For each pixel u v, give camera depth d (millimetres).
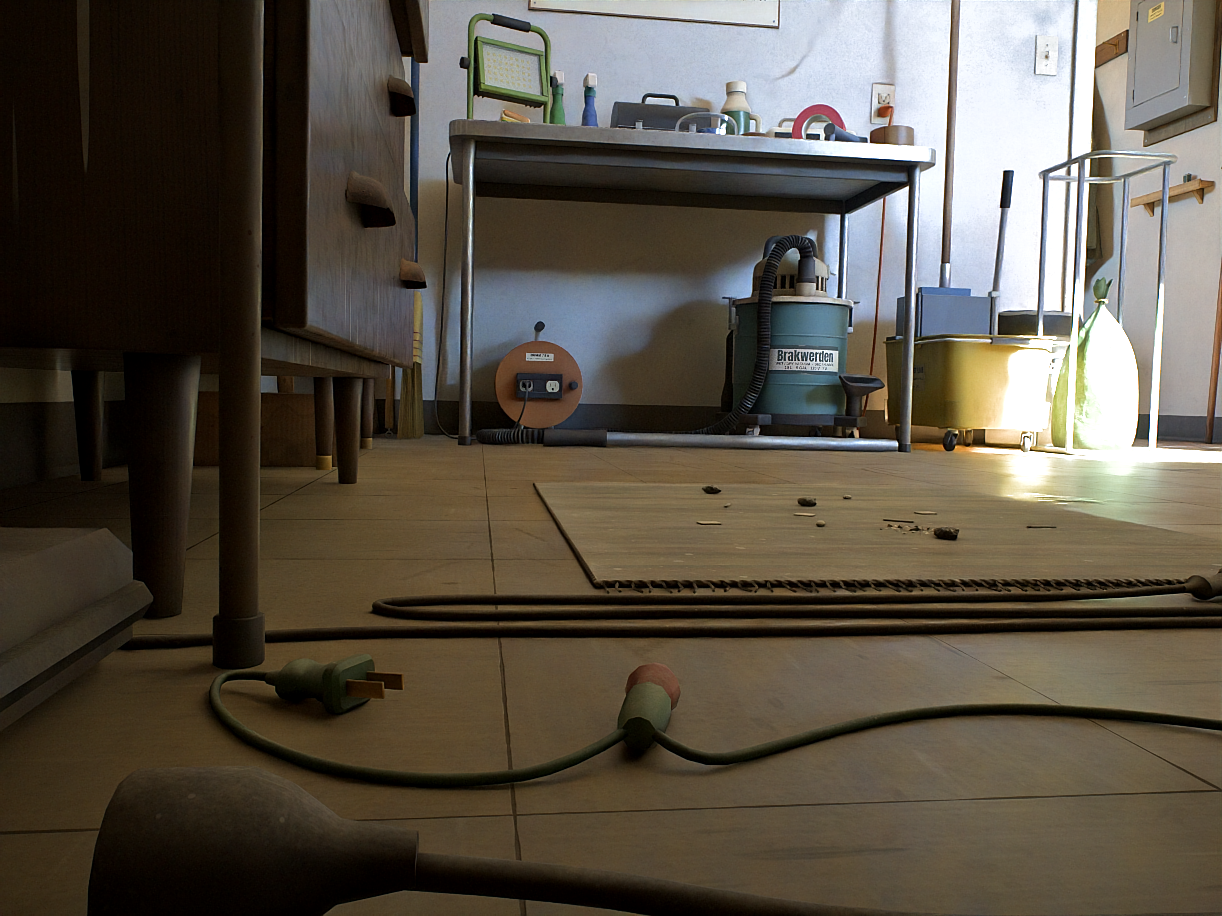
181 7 486
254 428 440
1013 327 2852
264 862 203
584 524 919
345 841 215
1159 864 271
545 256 2904
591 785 317
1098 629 556
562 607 582
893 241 3046
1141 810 307
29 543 382
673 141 2339
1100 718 397
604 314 2937
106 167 485
